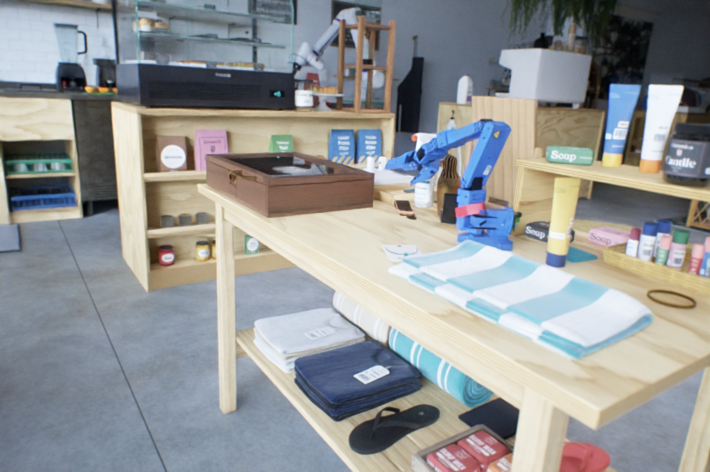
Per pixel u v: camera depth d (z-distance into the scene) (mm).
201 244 2760
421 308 748
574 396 548
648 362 626
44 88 4030
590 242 1140
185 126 2644
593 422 532
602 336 653
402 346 1482
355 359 1429
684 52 8128
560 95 5075
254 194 1254
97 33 4139
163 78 2426
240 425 1632
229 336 1621
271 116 2890
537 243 1111
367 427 1220
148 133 2553
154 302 2491
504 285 795
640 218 4843
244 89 2654
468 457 1018
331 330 1571
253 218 1224
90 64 4166
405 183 1587
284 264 3039
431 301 774
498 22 6523
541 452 628
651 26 7409
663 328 723
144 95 2399
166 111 2432
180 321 2310
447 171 1271
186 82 2487
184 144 2578
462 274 834
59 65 3724
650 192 6283
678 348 666
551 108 4923
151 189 2628
